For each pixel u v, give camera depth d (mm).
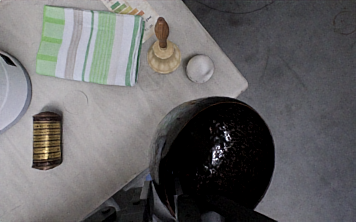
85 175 435
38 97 442
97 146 440
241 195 198
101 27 439
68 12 434
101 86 449
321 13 1407
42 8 456
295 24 1395
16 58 446
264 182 188
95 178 435
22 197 427
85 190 432
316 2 1411
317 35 1395
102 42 439
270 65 1368
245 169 212
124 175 438
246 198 192
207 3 1381
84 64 434
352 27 1408
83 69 433
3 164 430
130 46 435
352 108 1369
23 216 424
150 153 166
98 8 461
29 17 453
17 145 433
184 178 216
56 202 428
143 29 453
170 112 177
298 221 1303
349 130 1357
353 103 1371
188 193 134
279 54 1375
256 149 204
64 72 431
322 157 1338
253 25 1383
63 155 436
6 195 426
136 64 442
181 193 137
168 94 454
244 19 1383
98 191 433
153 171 151
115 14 440
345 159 1343
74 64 432
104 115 445
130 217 101
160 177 140
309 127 1348
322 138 1347
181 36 464
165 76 456
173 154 211
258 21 1386
